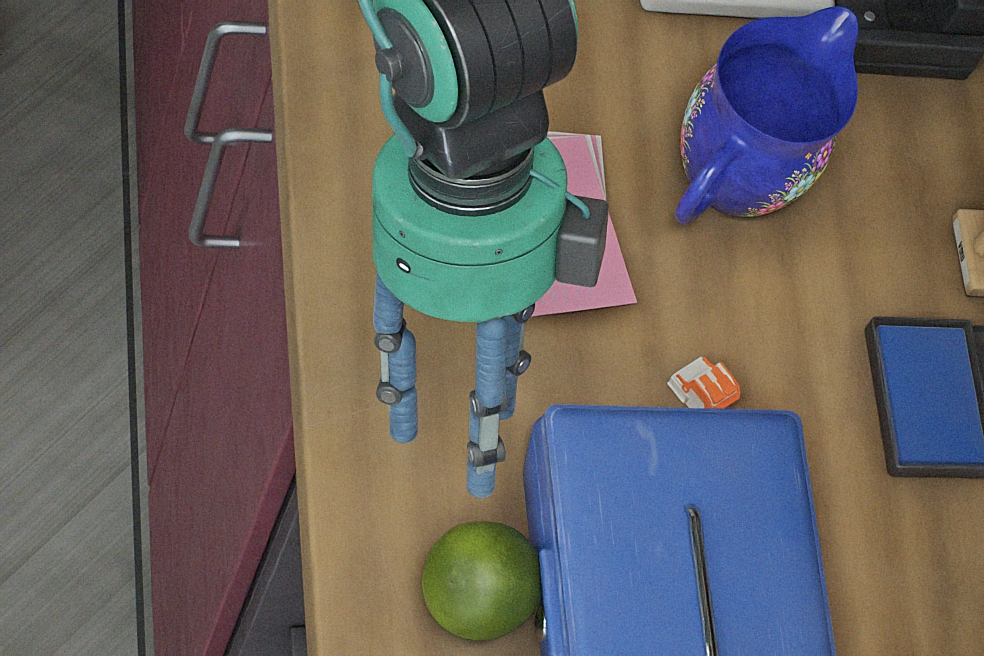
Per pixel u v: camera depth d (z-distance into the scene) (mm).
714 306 1863
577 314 1835
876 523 1814
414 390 1579
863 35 1947
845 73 1832
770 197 1841
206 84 2084
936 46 1959
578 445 1694
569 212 1455
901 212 1934
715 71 1818
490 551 1659
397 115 1373
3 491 2664
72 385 2732
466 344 1805
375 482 1745
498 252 1421
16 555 2637
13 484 2669
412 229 1421
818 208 1919
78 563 2648
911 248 1922
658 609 1656
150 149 2652
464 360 1800
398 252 1440
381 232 1448
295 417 1778
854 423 1846
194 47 2385
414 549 1729
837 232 1914
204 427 2259
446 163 1393
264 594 2084
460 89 1342
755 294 1875
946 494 1837
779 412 1744
